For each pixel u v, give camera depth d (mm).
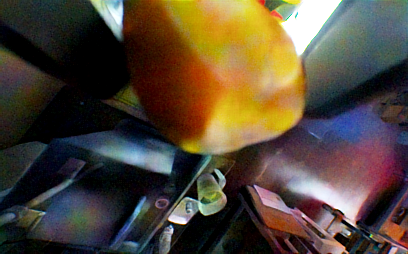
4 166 215
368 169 2082
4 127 262
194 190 437
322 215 1962
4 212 126
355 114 1774
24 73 232
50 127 307
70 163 139
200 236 1430
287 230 1085
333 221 1696
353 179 2018
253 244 1126
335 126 1708
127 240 402
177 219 423
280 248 851
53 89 295
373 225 2412
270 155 1499
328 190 1898
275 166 1548
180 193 406
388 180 2308
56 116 307
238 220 1280
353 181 2027
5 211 126
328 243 1129
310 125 1586
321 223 1990
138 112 491
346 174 1953
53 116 306
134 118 352
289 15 210
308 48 1391
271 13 198
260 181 1525
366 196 2204
